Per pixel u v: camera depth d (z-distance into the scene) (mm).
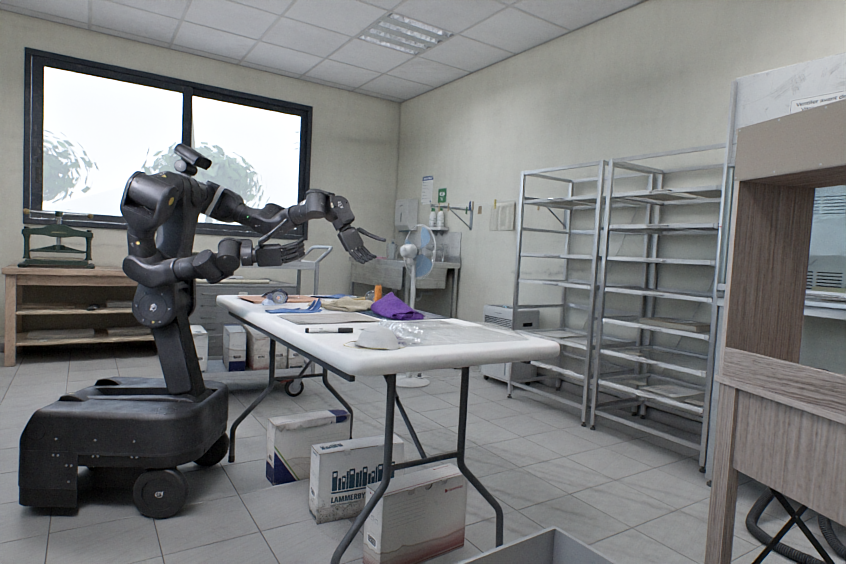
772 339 1259
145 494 1829
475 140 4869
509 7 3581
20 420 2725
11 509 1851
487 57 4512
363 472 1918
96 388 2092
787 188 1240
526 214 4292
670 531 1942
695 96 3113
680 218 3181
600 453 2695
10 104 4132
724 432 1226
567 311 3913
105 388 2094
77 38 4335
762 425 1140
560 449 2721
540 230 3695
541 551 1466
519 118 4378
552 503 2116
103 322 4588
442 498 1689
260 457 2417
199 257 1762
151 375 3756
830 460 990
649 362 2762
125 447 1798
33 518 1801
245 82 5087
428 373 4275
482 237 4763
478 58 4546
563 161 3967
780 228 1243
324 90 5528
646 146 3381
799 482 1049
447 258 5173
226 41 4464
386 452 1465
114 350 4511
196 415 1884
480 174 4800
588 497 2185
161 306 1923
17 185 4193
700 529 1969
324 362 1415
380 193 5982
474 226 4863
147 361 4174
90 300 4523
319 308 2105
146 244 1827
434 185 5431
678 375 3177
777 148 1110
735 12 2927
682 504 2167
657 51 3325
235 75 5032
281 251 1796
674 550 1816
